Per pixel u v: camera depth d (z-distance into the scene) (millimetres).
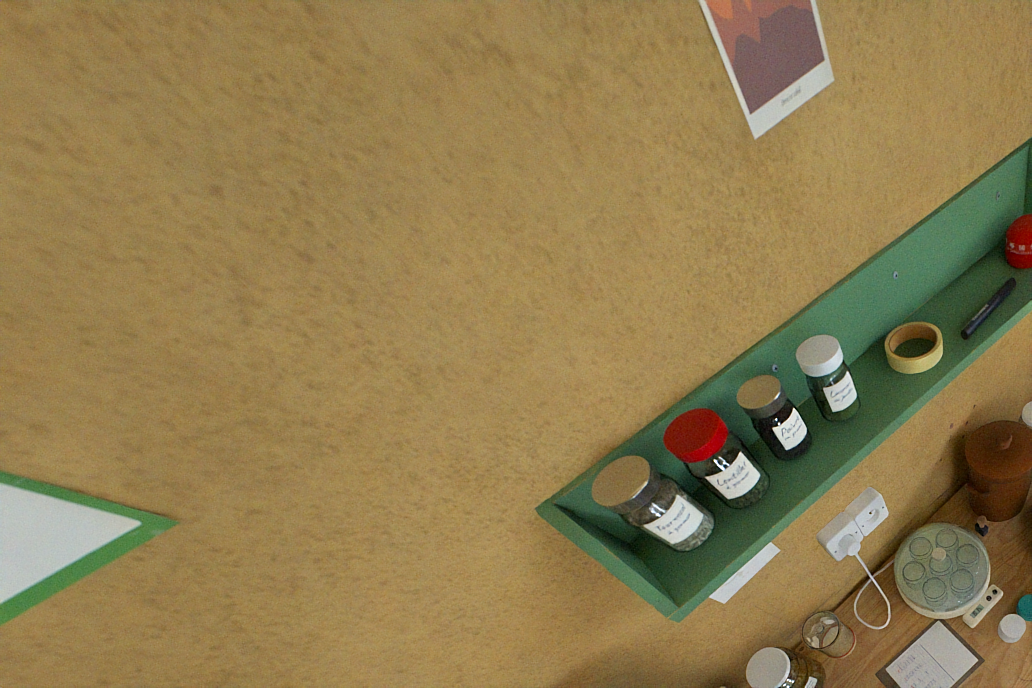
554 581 438
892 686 878
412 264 248
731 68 294
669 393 403
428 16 205
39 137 165
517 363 310
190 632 275
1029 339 865
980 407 896
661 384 393
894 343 529
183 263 200
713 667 770
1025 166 542
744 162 333
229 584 275
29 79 158
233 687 308
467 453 321
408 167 227
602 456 395
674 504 387
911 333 532
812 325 460
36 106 161
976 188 507
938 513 1053
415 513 321
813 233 408
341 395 259
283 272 220
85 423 207
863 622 952
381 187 225
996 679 861
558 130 256
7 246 172
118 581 243
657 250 328
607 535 428
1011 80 460
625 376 367
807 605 888
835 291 455
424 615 369
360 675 362
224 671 299
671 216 321
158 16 166
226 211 200
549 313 305
